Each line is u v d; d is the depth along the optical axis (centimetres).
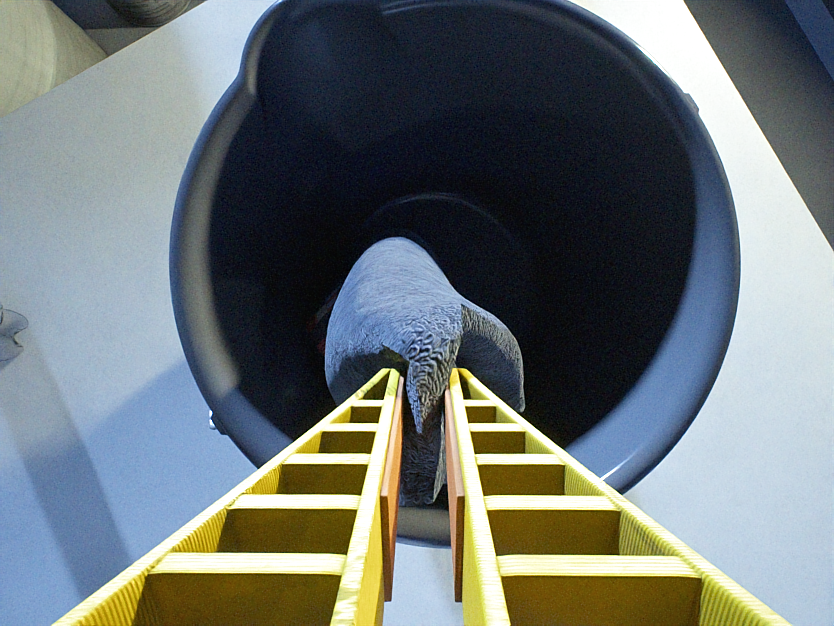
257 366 29.9
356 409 7.8
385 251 23.1
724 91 51.5
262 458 25.5
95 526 49.0
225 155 26.5
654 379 29.1
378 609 5.1
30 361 49.0
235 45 50.1
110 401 49.2
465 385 9.1
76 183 49.4
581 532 5.0
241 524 5.1
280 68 27.9
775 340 51.3
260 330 32.2
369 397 8.5
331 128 33.8
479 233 50.1
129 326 49.4
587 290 40.1
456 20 27.8
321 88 30.7
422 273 18.3
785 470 51.2
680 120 26.6
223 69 50.0
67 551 48.9
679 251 29.5
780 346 51.3
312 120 31.8
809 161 134.9
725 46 134.6
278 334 34.8
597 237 37.9
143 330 49.4
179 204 25.6
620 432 28.5
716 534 50.9
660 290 31.1
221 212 27.8
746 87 134.6
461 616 50.0
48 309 49.1
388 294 13.6
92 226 49.4
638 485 50.7
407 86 33.2
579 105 31.3
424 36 28.8
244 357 28.9
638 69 26.6
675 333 29.0
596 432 30.2
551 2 26.3
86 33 120.8
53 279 49.2
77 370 49.1
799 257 51.5
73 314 49.2
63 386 49.1
